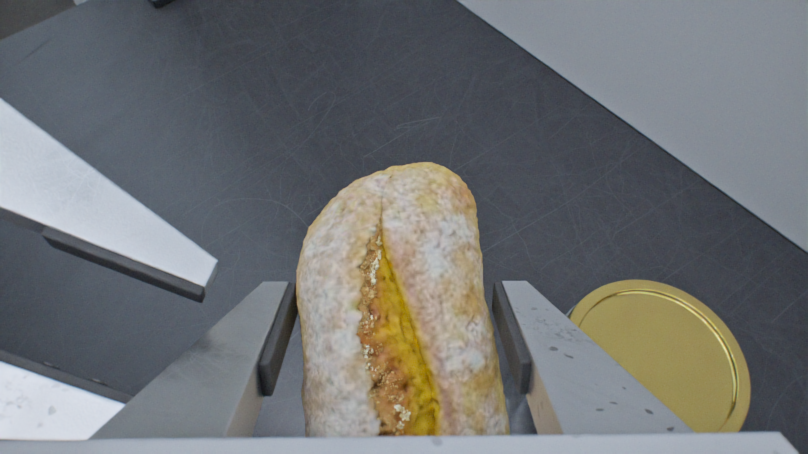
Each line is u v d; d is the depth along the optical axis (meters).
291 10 0.632
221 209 0.496
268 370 0.104
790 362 0.424
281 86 0.572
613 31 0.494
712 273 0.462
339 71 0.582
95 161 0.524
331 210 0.125
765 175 0.459
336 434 0.110
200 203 0.499
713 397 0.254
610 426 0.086
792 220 0.464
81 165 0.112
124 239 0.110
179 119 0.550
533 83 0.573
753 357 0.426
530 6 0.555
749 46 0.408
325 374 0.112
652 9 0.452
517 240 0.479
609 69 0.523
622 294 0.280
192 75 0.580
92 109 0.557
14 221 0.112
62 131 0.542
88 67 0.587
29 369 0.098
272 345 0.108
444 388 0.116
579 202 0.498
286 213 0.493
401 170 0.131
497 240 0.479
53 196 0.108
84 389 0.100
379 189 0.125
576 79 0.564
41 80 0.578
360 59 0.591
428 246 0.120
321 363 0.113
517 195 0.502
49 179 0.109
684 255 0.471
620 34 0.490
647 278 0.460
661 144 0.527
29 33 0.614
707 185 0.507
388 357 0.113
